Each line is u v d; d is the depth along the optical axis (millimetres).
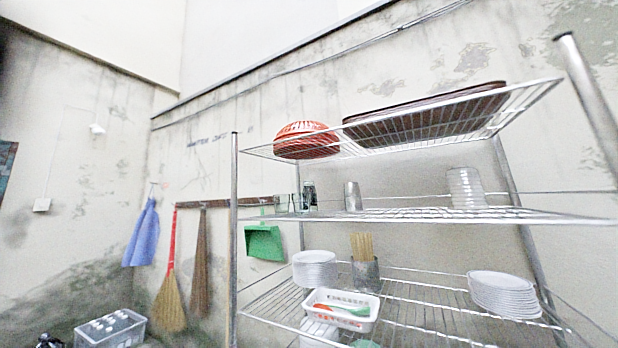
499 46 761
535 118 678
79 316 1531
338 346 442
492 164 713
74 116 1702
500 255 665
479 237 698
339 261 893
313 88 1169
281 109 1268
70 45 1711
